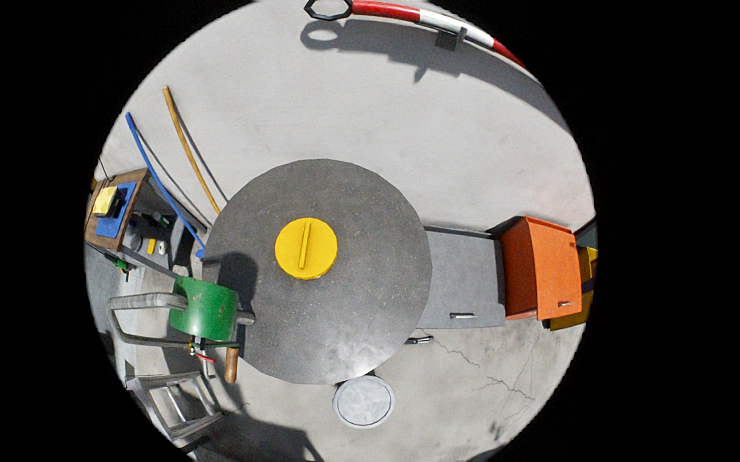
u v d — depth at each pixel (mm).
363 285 621
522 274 948
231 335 362
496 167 748
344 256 641
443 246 1173
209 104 602
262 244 660
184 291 310
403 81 512
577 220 857
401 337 588
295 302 603
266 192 736
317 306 600
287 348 573
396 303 614
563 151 501
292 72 515
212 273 648
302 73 519
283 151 855
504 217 1074
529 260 898
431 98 547
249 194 741
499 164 726
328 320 592
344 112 655
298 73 519
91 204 865
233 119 685
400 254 660
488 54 330
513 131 553
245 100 608
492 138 620
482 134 620
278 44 417
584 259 953
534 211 943
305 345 574
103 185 912
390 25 344
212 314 321
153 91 462
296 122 709
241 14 290
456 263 1140
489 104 495
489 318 1031
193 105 591
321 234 602
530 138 543
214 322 321
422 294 627
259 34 374
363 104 616
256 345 576
